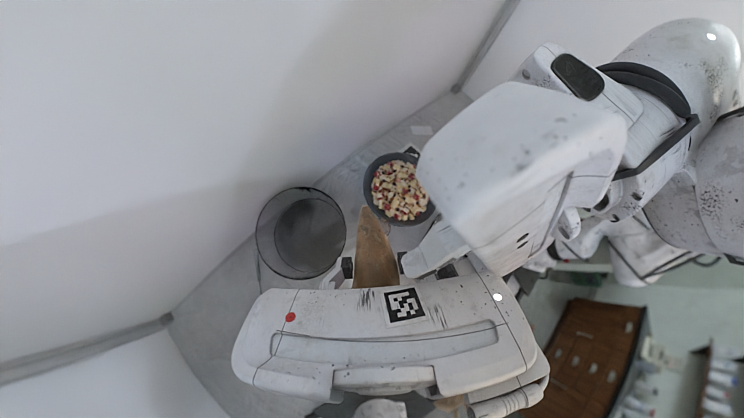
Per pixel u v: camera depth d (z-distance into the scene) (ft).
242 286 1.404
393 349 0.241
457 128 0.169
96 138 0.200
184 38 0.240
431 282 0.353
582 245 0.772
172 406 0.610
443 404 2.577
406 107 1.720
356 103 1.104
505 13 0.897
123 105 0.225
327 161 1.536
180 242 0.817
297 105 0.782
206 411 0.819
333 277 0.451
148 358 0.764
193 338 1.197
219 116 0.526
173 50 0.242
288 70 0.580
